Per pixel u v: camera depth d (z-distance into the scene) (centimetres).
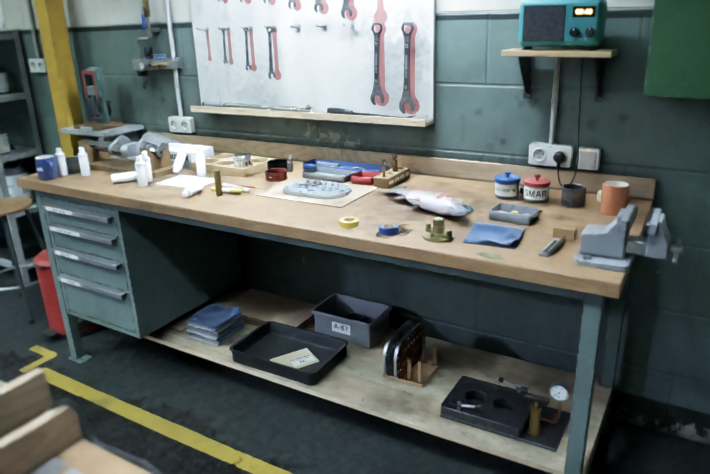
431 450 218.1
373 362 238.4
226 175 244.8
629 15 185.6
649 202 194.6
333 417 238.0
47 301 298.1
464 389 211.4
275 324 259.3
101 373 272.3
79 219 245.9
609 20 188.9
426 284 255.2
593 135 202.4
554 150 207.4
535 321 234.9
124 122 320.0
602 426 204.0
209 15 266.5
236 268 297.4
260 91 265.4
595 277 141.3
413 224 180.9
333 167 242.8
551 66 202.2
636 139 195.9
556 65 199.1
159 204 210.2
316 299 289.7
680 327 207.4
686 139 188.4
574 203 191.1
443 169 231.5
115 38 303.7
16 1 335.1
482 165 223.0
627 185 183.2
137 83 305.7
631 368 221.0
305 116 248.7
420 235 171.8
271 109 259.5
